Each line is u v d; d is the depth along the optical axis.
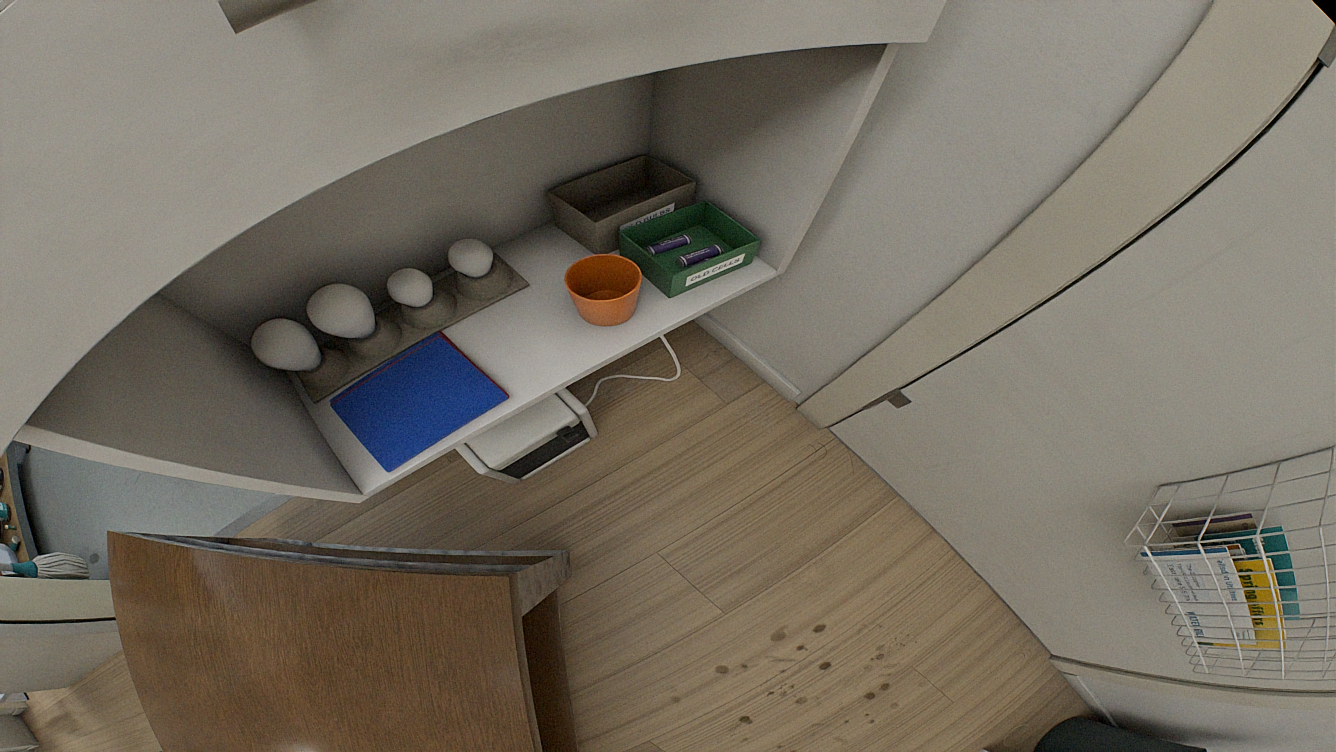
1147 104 0.138
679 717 0.705
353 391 0.436
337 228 0.356
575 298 0.423
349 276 0.420
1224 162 0.124
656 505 0.871
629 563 0.828
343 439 0.428
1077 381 0.376
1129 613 0.445
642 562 0.829
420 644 0.382
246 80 0.066
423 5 0.074
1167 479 0.321
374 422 0.425
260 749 0.295
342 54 0.077
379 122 0.107
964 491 0.678
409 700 0.354
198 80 0.057
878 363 0.624
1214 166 0.129
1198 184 0.155
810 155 0.338
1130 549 0.408
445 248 0.472
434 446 0.429
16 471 0.705
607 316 0.447
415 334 0.467
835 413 0.827
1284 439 0.175
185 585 0.379
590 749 0.669
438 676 0.369
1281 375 0.164
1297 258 0.112
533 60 0.113
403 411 0.429
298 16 0.057
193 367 0.274
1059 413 0.422
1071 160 0.233
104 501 0.797
